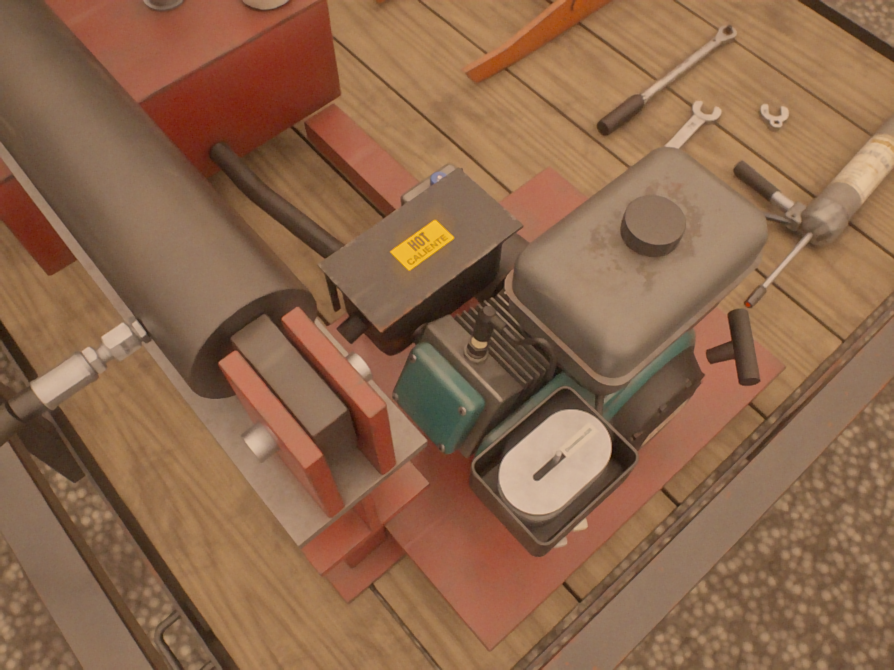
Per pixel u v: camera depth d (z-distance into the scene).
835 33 1.436
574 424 0.723
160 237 0.558
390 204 1.130
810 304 1.166
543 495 0.692
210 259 0.549
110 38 1.025
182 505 1.024
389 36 1.431
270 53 1.063
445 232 0.791
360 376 0.514
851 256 1.206
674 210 0.706
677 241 0.696
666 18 1.452
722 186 0.754
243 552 0.996
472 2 1.475
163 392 1.100
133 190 0.576
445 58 1.404
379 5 1.470
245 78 1.063
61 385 0.555
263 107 1.126
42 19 0.681
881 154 1.220
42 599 0.704
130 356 1.126
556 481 0.698
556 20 1.389
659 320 0.688
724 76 1.383
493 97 1.360
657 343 0.714
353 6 1.469
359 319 0.797
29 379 1.113
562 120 1.335
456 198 0.811
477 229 0.793
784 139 1.314
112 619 0.696
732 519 0.737
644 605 0.701
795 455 0.766
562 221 0.738
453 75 1.385
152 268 0.553
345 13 1.461
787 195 1.261
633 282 0.699
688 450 0.987
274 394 0.529
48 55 0.646
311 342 0.525
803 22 1.450
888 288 1.179
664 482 0.968
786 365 1.118
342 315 1.082
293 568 0.986
